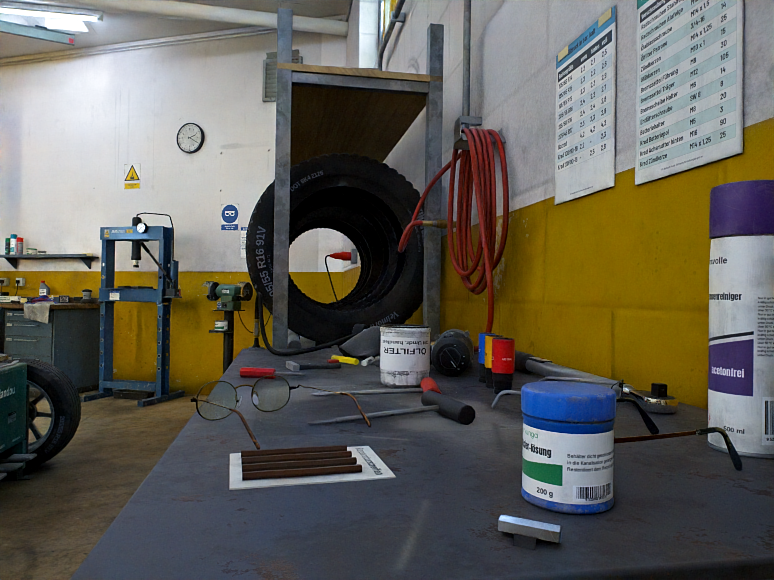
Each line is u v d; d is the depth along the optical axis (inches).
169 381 230.36
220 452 19.59
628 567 11.65
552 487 14.58
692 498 15.72
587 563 11.80
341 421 24.28
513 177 54.31
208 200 226.60
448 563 11.71
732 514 14.59
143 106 235.63
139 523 13.51
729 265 20.45
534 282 49.39
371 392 30.42
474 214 65.34
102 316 217.68
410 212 74.70
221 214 224.82
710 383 21.25
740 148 26.98
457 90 72.63
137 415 187.24
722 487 16.68
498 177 58.14
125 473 127.58
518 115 53.37
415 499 15.35
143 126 235.49
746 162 26.84
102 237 217.43
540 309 48.15
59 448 128.04
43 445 127.06
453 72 74.51
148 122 234.85
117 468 131.09
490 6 61.23
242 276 221.99
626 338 36.01
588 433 14.43
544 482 14.72
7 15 223.33
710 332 21.31
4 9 206.00
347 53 207.64
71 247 244.67
